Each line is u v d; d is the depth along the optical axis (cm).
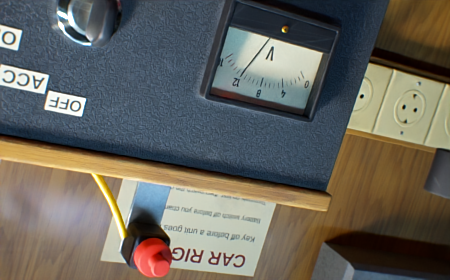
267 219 91.7
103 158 39.3
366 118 88.9
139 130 40.1
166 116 40.5
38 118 37.6
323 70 42.9
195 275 89.9
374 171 96.4
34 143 37.6
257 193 43.9
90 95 38.4
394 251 101.9
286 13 40.6
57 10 36.1
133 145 40.2
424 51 93.9
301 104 43.7
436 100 92.4
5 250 79.2
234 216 89.6
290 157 44.6
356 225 97.9
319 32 41.9
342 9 43.0
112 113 39.2
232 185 43.0
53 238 81.0
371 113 89.0
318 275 96.0
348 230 97.6
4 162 76.3
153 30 38.7
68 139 38.6
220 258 90.6
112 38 38.0
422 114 92.1
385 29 90.5
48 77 37.2
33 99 37.3
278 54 42.1
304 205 45.6
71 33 36.5
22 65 36.5
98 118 38.9
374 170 96.4
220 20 39.9
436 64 95.3
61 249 81.7
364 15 43.7
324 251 95.7
